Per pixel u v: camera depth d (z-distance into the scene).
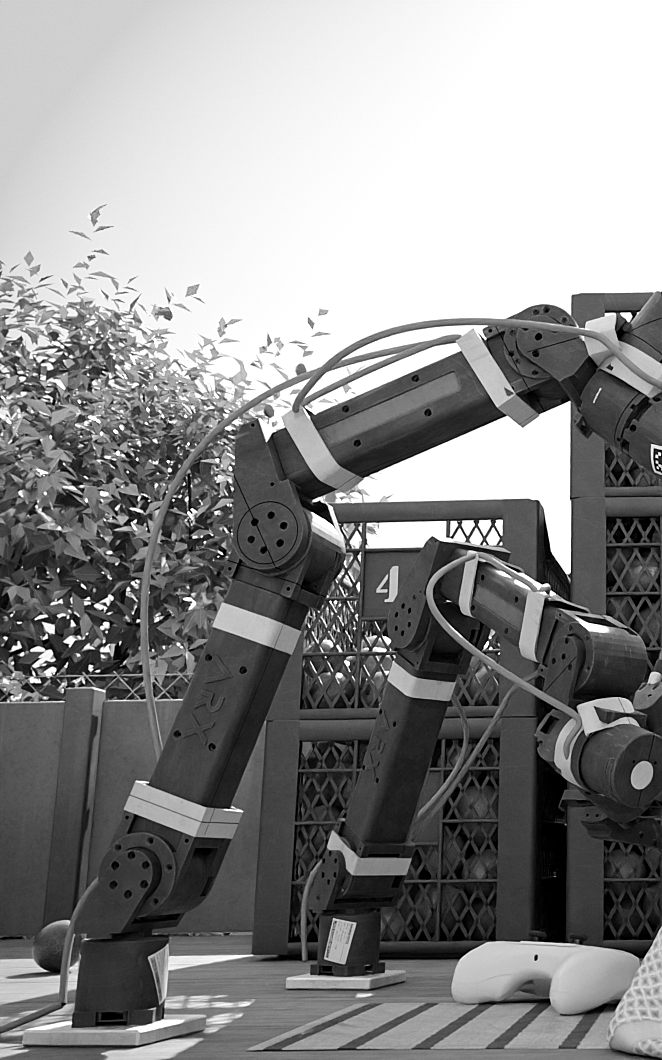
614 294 1.867
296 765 1.756
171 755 1.011
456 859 1.746
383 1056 0.883
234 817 1.043
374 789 1.336
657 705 1.208
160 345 8.482
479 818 1.734
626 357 0.994
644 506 1.801
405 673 1.324
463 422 1.054
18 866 2.354
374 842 1.345
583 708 1.110
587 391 1.020
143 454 6.898
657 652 1.840
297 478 1.044
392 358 1.041
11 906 2.340
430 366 1.044
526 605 1.191
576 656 1.113
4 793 2.382
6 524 5.666
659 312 1.017
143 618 1.080
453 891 1.731
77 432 6.863
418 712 1.328
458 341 1.041
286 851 1.733
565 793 1.255
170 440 7.459
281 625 1.031
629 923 1.696
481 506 1.812
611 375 1.018
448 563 1.295
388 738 1.330
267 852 1.735
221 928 2.314
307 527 1.024
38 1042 0.964
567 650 1.123
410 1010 1.128
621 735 1.084
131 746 2.388
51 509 6.086
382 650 1.863
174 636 6.150
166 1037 0.981
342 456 1.041
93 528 5.994
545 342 1.019
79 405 7.521
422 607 1.289
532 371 1.025
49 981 1.487
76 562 6.673
